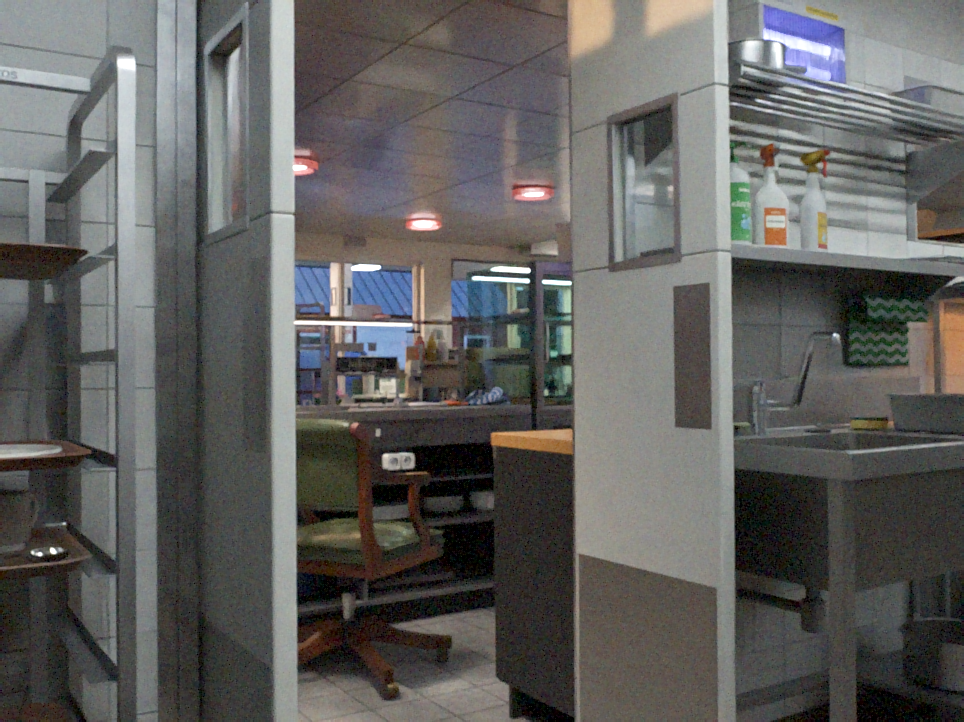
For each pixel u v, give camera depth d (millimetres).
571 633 2660
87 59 1697
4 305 1619
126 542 1254
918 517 2079
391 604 4064
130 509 1257
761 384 2493
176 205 1768
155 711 1742
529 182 7201
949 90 2705
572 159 2389
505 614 2945
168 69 1762
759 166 2626
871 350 2834
